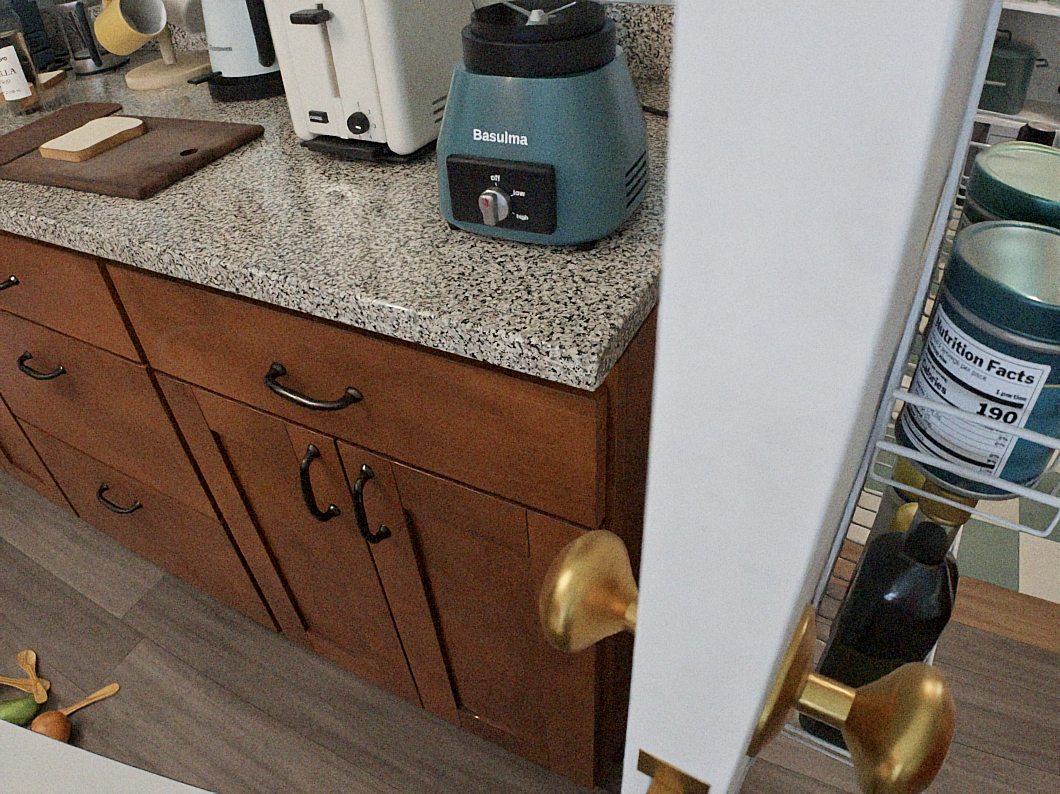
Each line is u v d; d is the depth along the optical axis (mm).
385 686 1127
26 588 1451
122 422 994
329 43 697
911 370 1861
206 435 877
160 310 749
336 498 808
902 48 78
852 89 84
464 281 555
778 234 100
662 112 820
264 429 793
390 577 866
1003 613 1281
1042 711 1122
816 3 80
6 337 1040
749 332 112
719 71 91
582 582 279
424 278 562
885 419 346
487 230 585
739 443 127
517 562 724
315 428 738
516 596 767
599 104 529
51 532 1576
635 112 578
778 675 239
